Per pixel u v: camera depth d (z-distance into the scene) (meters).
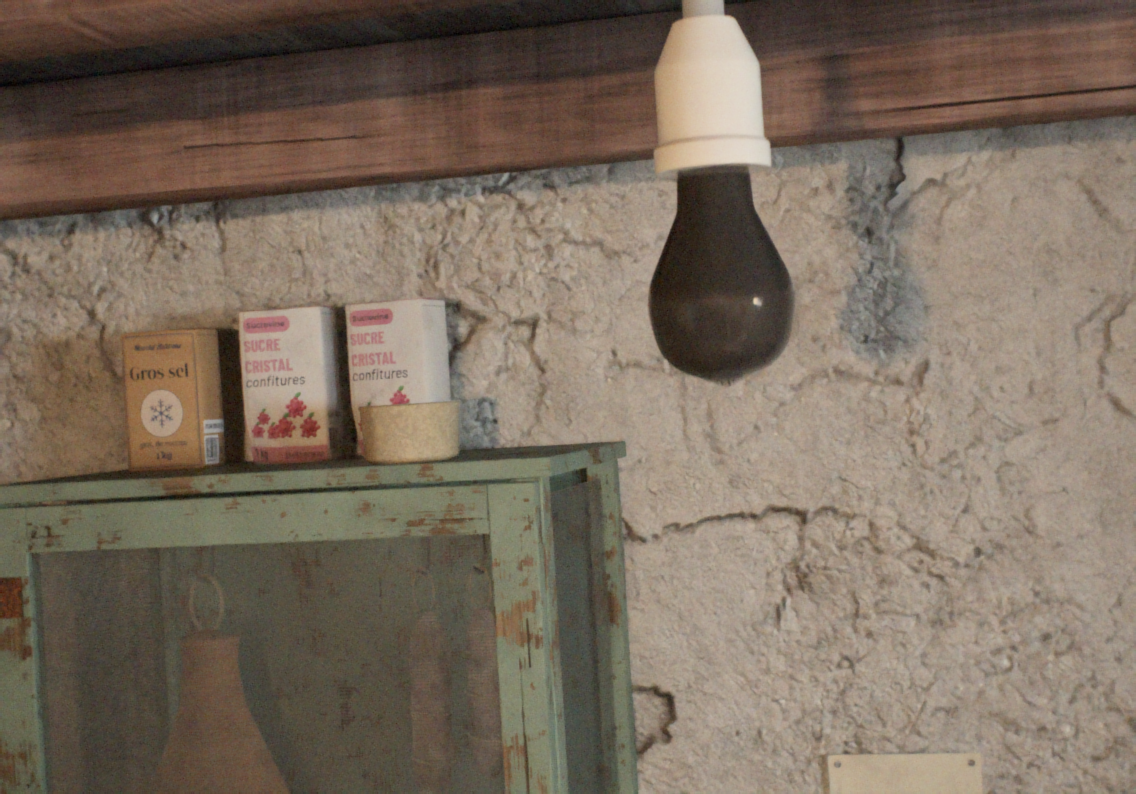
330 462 1.783
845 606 1.860
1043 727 1.811
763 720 1.877
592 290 1.922
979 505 1.822
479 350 1.950
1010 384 1.822
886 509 1.842
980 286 1.822
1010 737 1.820
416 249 1.981
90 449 2.077
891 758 1.836
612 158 1.399
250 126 1.437
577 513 1.758
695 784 1.894
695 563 1.895
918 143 1.831
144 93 1.459
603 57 1.367
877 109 1.318
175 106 1.452
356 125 1.415
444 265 1.971
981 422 1.827
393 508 1.580
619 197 1.913
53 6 0.793
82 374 2.081
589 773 1.752
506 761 1.557
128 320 2.062
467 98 1.393
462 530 1.565
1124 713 1.793
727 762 1.884
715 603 1.888
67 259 2.076
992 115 1.299
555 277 1.934
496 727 1.569
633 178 1.909
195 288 2.038
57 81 1.479
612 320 1.919
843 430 1.854
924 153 1.829
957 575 1.830
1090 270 1.802
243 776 1.626
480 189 1.960
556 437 1.932
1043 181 1.807
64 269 2.077
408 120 1.405
